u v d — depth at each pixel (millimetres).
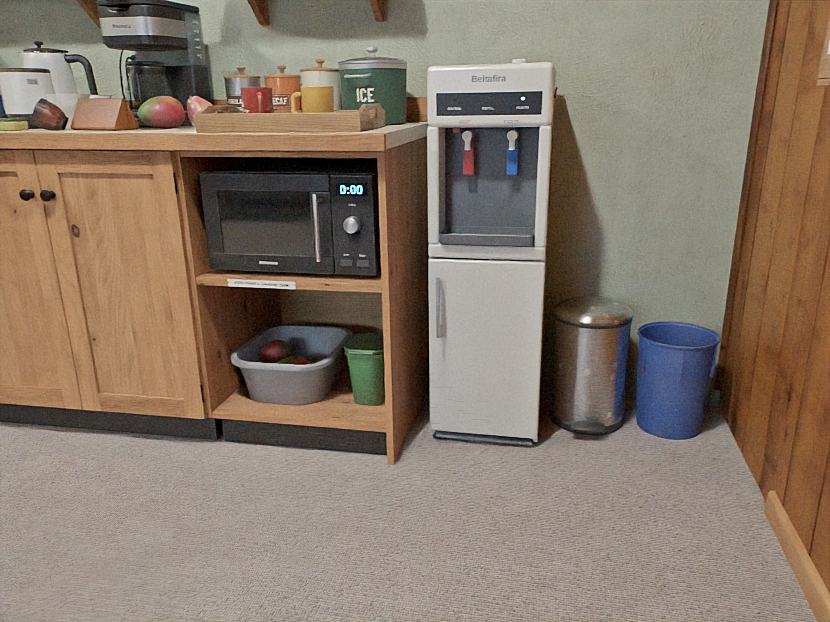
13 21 2320
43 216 1864
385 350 1801
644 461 1907
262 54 2181
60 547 1593
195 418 1970
